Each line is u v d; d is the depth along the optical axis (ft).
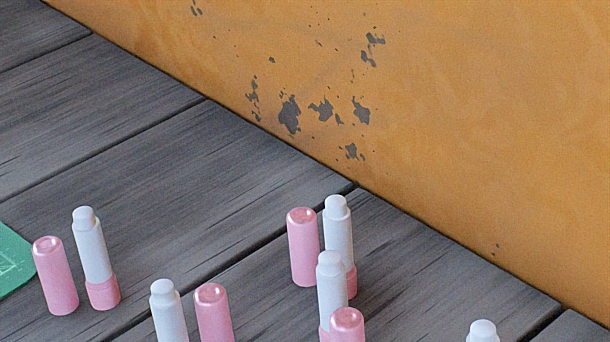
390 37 2.047
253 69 2.521
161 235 2.257
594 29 1.635
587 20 1.638
